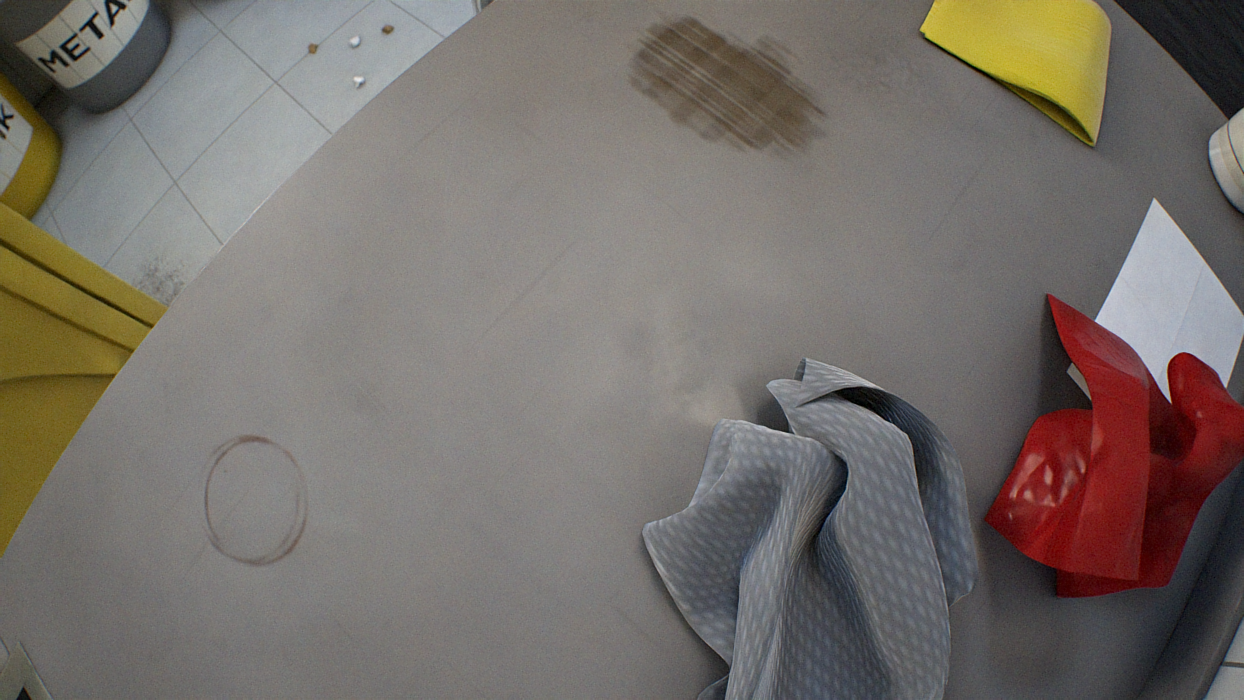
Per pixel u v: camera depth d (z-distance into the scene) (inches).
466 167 14.27
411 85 14.82
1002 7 15.75
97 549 12.09
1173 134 15.27
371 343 13.32
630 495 12.70
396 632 12.00
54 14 38.15
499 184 14.17
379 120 14.59
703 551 11.28
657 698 11.79
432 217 13.98
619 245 13.86
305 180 14.22
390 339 13.35
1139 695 11.45
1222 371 13.44
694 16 15.38
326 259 13.75
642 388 13.17
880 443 10.48
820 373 11.61
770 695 11.20
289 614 12.00
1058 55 14.65
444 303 13.53
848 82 15.00
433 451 12.84
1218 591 11.06
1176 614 11.96
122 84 51.70
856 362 13.35
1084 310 13.74
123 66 50.08
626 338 13.40
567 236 13.89
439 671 11.84
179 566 12.12
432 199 14.08
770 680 11.15
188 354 13.22
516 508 12.61
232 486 12.57
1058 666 11.80
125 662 11.50
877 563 10.25
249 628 11.88
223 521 12.39
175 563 12.13
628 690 11.83
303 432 12.87
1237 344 13.64
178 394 13.00
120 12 45.48
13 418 24.31
